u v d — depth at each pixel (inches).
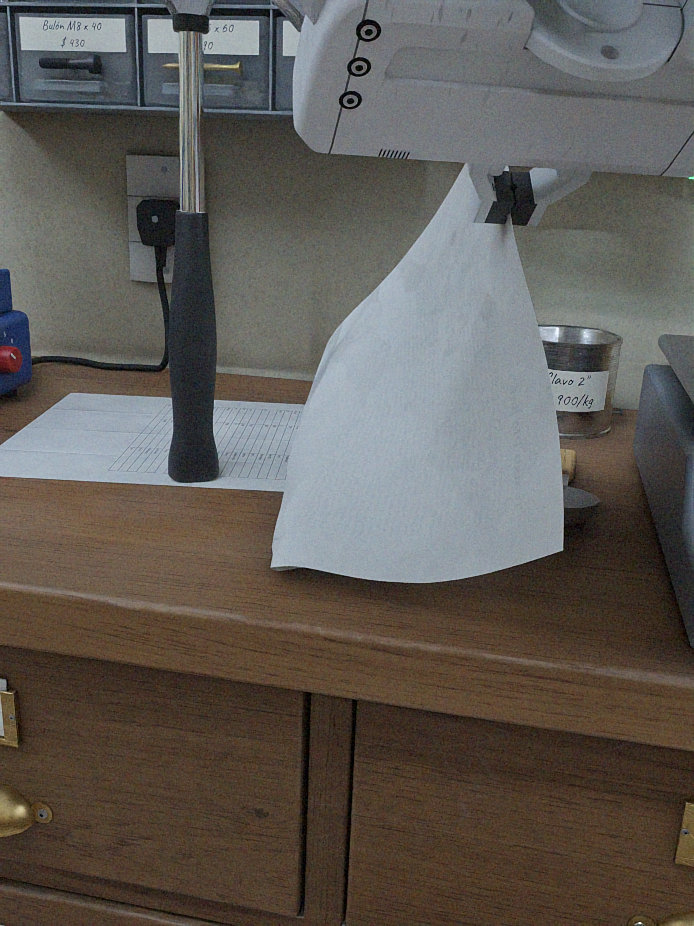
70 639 17.57
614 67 11.90
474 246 17.68
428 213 31.30
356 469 19.14
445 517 17.02
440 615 17.01
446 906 18.55
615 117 13.41
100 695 18.72
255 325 33.83
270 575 18.32
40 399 30.02
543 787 17.21
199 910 20.19
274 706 17.92
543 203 15.62
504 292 16.33
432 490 17.63
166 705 18.45
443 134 13.55
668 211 29.71
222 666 17.03
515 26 11.87
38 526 20.19
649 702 15.45
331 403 21.50
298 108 13.14
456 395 17.98
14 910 21.18
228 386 32.61
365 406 20.50
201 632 16.89
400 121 13.28
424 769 17.64
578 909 17.90
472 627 16.63
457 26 11.81
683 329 30.74
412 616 16.93
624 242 30.28
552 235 30.69
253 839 19.05
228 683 17.97
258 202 32.40
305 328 33.47
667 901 17.42
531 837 17.61
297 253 32.67
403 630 16.42
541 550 14.48
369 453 19.35
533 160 14.14
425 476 17.98
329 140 13.54
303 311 33.29
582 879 17.67
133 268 33.76
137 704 18.60
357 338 22.44
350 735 17.96
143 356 35.16
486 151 13.91
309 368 33.91
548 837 17.53
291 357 33.93
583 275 30.87
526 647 16.02
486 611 17.23
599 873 17.54
